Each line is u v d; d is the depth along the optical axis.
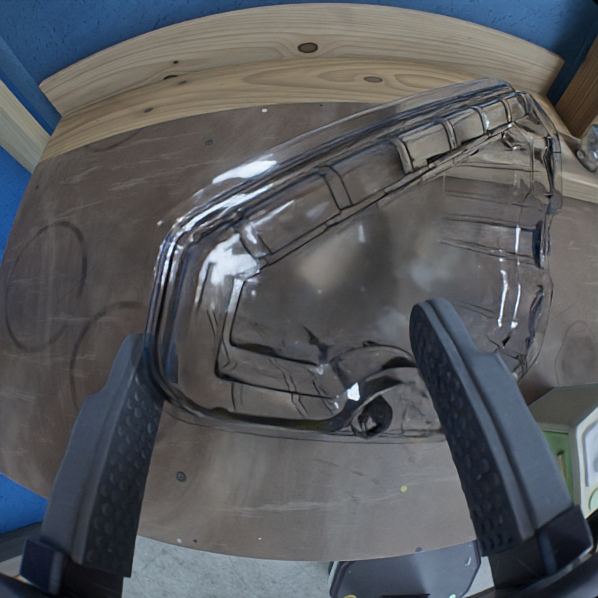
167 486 0.223
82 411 0.064
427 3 0.252
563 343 0.225
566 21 0.177
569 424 0.134
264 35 0.320
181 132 0.330
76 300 0.279
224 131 0.322
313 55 0.356
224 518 0.213
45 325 0.275
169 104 0.352
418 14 0.262
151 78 0.370
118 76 0.350
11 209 0.405
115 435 0.061
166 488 0.222
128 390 0.071
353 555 0.195
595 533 0.523
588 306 0.231
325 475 0.219
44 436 0.240
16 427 0.244
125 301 0.273
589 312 0.229
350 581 0.650
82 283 0.284
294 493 0.216
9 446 0.237
